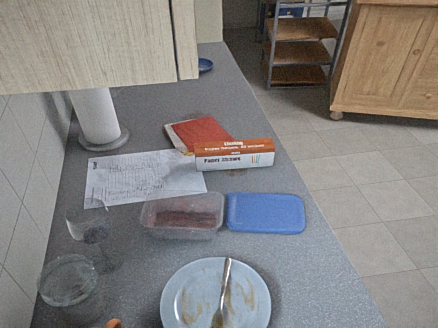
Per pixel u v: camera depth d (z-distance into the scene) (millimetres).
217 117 1227
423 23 2151
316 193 2160
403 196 2144
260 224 858
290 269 778
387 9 2133
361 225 1977
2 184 659
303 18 3110
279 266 783
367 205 2088
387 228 1963
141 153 1078
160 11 298
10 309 627
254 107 1274
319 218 885
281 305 718
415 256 1833
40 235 797
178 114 1241
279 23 3031
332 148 2489
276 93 3065
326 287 747
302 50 3131
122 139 1112
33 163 820
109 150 1089
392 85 2452
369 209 2065
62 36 298
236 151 975
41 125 916
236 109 1265
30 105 865
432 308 1634
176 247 820
